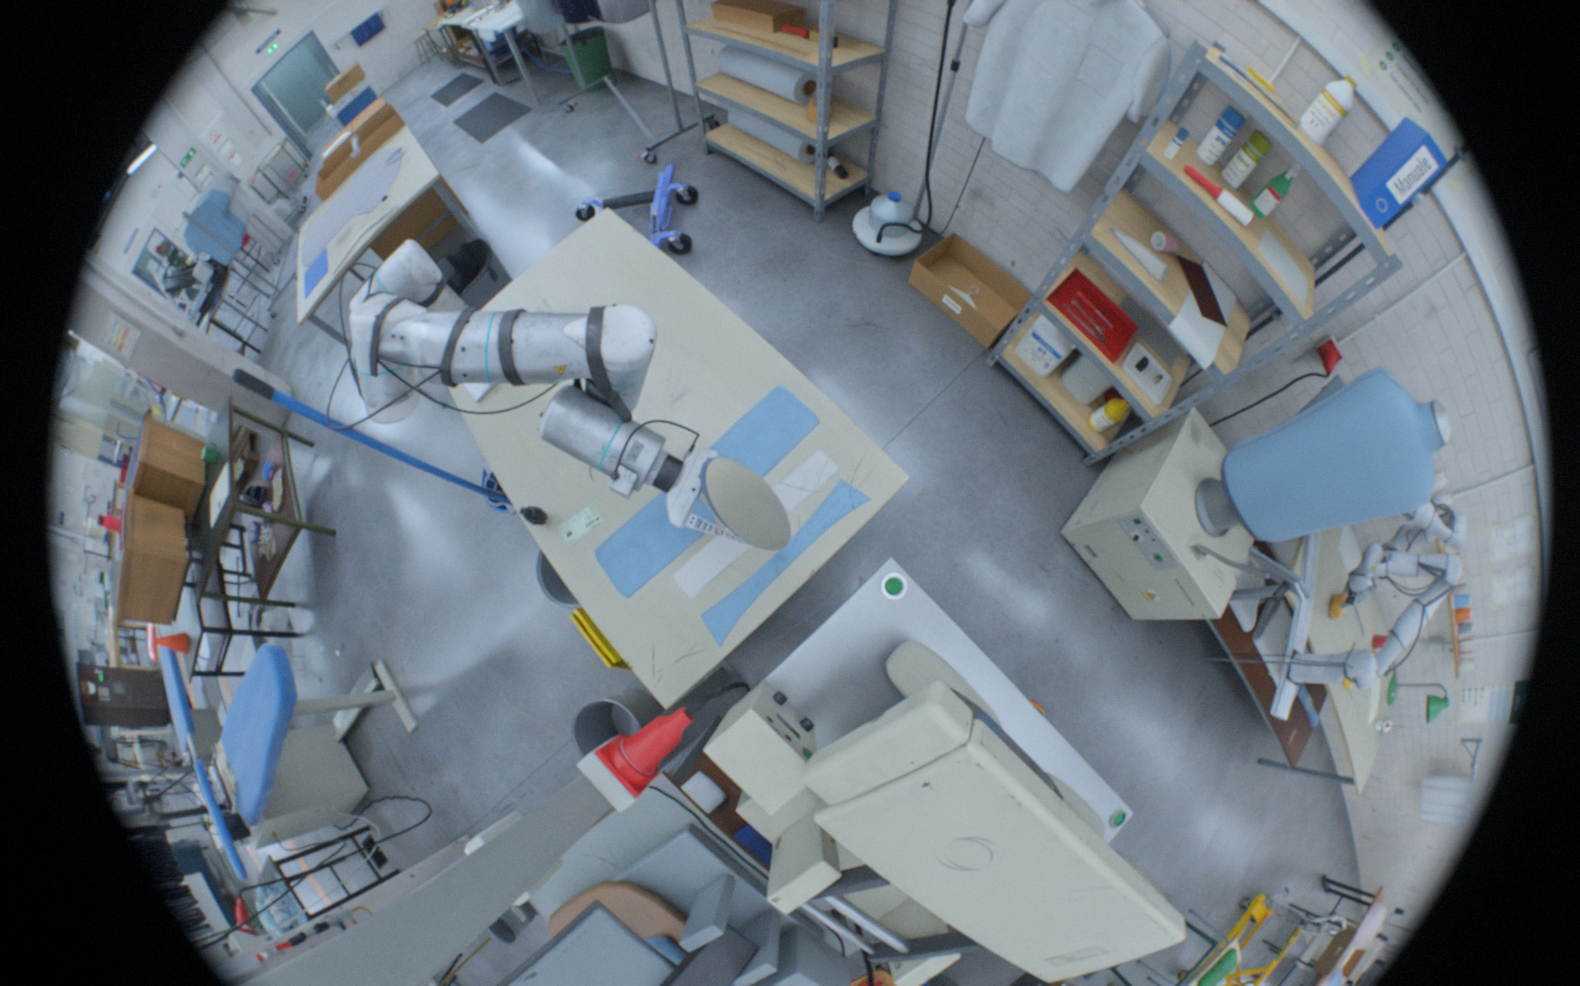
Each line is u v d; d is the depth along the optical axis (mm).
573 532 920
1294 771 1118
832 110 1667
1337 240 522
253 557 1392
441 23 2223
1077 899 383
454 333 463
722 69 1688
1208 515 1147
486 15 1919
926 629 871
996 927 449
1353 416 502
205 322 1330
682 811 856
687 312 1041
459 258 1523
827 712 835
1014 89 928
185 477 820
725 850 834
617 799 491
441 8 2593
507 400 996
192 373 960
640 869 765
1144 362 1316
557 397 614
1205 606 1146
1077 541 1639
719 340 1022
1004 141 1112
